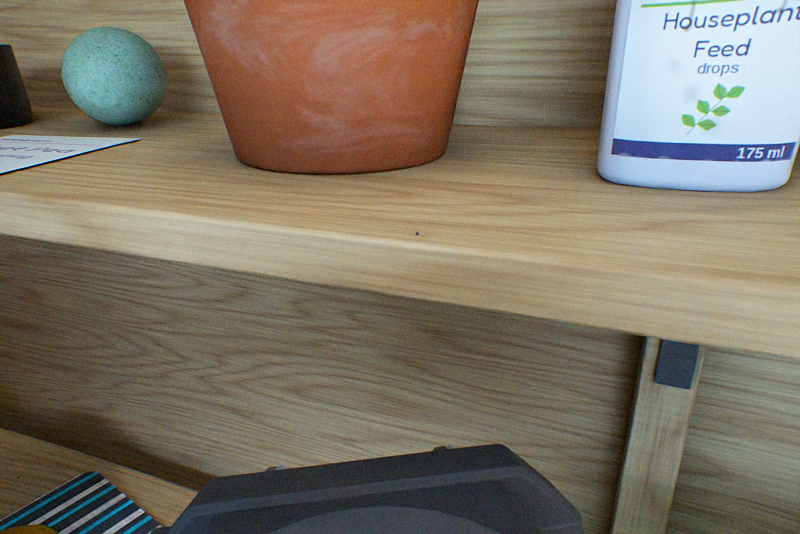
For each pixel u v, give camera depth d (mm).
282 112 215
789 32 171
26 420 760
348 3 192
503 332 437
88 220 195
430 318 458
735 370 381
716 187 191
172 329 582
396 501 145
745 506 414
